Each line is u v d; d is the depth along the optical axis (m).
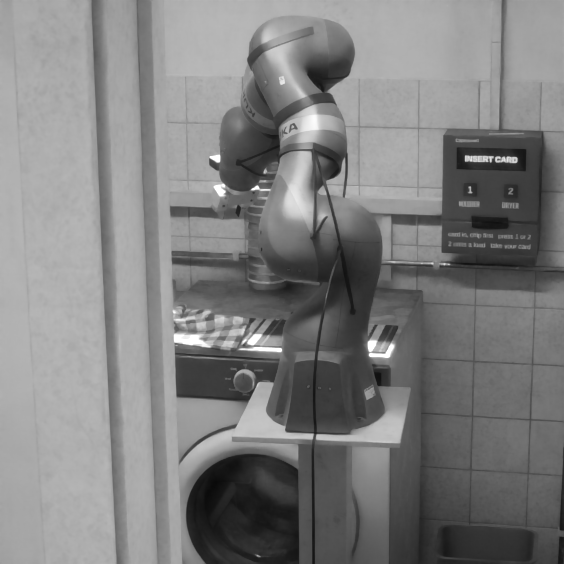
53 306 1.111
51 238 1.097
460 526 3.982
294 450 3.366
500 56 3.670
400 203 3.815
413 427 3.774
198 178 3.956
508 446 3.958
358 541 3.438
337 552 3.077
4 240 1.121
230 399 3.420
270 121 3.226
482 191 3.689
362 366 2.970
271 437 2.909
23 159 1.086
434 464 4.018
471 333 3.900
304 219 2.880
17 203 1.111
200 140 3.927
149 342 1.192
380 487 3.391
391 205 3.821
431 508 4.053
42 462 1.148
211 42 3.859
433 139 3.789
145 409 1.192
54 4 1.050
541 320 3.849
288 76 2.994
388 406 3.070
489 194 3.687
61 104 1.068
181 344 3.405
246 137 3.356
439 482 4.028
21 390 1.151
